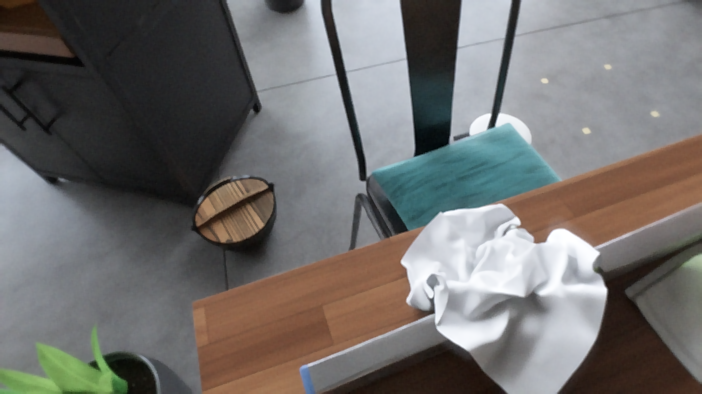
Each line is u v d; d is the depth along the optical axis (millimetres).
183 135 1148
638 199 402
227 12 1244
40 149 1227
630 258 313
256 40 1883
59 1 708
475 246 381
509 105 1528
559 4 1896
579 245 294
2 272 1254
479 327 288
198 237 1282
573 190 413
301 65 1751
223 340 348
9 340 1124
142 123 973
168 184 1197
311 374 280
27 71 890
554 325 286
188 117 1155
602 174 422
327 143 1477
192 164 1218
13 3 837
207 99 1233
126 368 847
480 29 1819
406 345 287
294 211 1314
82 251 1280
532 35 1770
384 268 377
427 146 841
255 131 1537
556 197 410
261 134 1526
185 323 1122
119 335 1114
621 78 1576
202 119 1226
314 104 1602
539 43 1734
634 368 314
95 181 1329
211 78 1233
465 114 1516
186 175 1197
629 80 1567
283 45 1846
